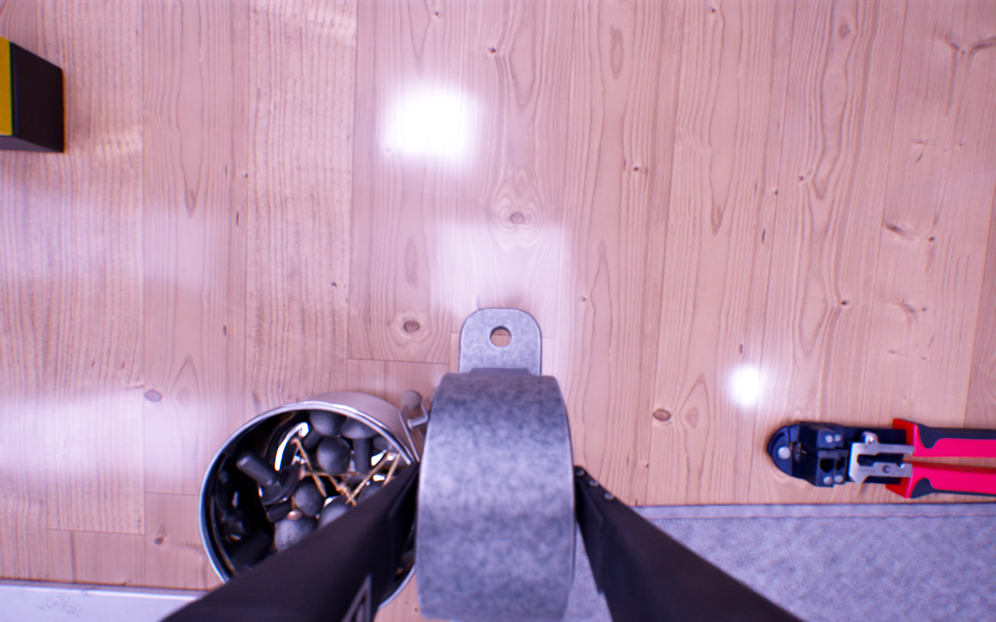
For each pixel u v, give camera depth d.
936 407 0.309
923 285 0.303
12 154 0.306
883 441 0.301
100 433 0.319
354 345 0.312
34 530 0.325
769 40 0.293
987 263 0.302
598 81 0.297
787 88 0.295
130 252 0.309
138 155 0.304
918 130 0.296
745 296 0.306
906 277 0.303
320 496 0.293
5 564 0.327
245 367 0.314
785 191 0.300
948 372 0.307
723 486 0.315
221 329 0.312
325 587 0.063
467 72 0.298
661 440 0.313
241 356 0.313
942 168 0.298
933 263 0.302
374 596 0.081
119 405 0.317
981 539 0.311
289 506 0.291
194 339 0.313
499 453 0.106
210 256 0.309
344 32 0.297
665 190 0.301
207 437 0.318
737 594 0.062
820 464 0.302
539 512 0.100
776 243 0.303
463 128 0.300
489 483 0.102
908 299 0.304
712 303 0.306
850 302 0.305
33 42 0.300
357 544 0.076
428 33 0.296
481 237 0.305
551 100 0.298
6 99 0.268
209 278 0.310
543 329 0.309
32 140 0.283
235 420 0.317
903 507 0.310
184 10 0.297
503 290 0.308
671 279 0.305
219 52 0.299
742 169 0.300
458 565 0.100
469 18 0.295
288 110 0.301
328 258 0.308
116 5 0.298
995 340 0.305
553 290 0.307
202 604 0.057
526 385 0.128
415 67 0.298
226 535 0.269
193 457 0.319
